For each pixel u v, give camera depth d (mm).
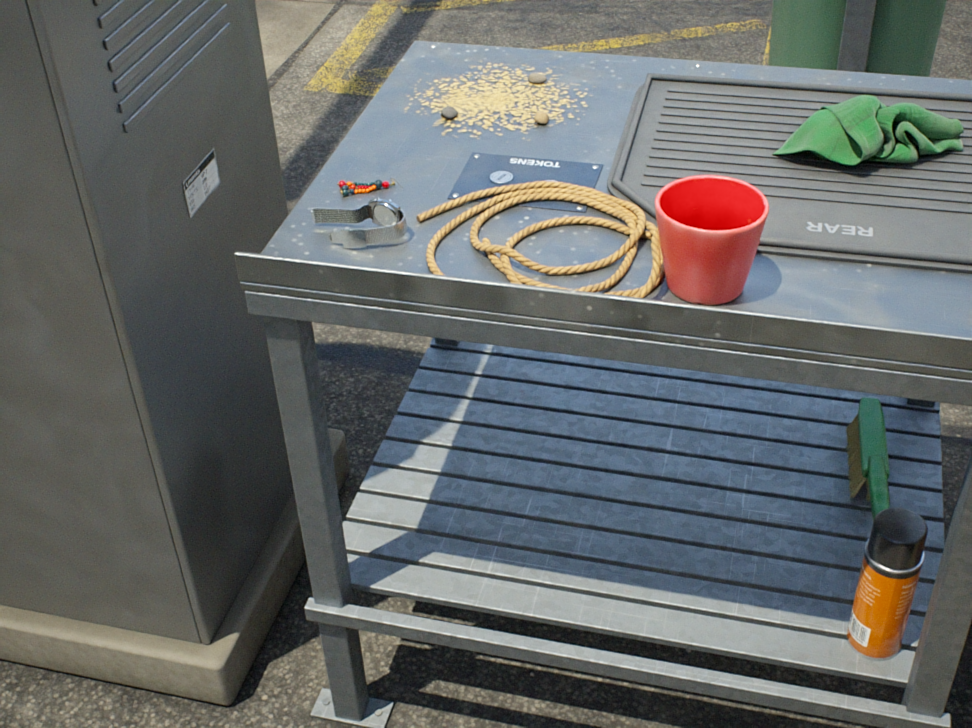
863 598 1459
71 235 1354
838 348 1162
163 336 1511
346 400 2343
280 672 1848
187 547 1653
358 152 1517
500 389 1938
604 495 1743
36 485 1643
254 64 1661
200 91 1522
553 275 1289
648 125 1530
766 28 3598
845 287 1251
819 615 1559
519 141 1522
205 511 1693
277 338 1354
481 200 1412
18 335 1474
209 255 1604
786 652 1516
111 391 1492
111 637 1785
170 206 1486
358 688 1733
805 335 1162
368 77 3451
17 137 1290
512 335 1254
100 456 1571
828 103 1556
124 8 1324
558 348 1248
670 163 1454
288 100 3358
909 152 1407
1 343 1490
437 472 1799
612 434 1844
